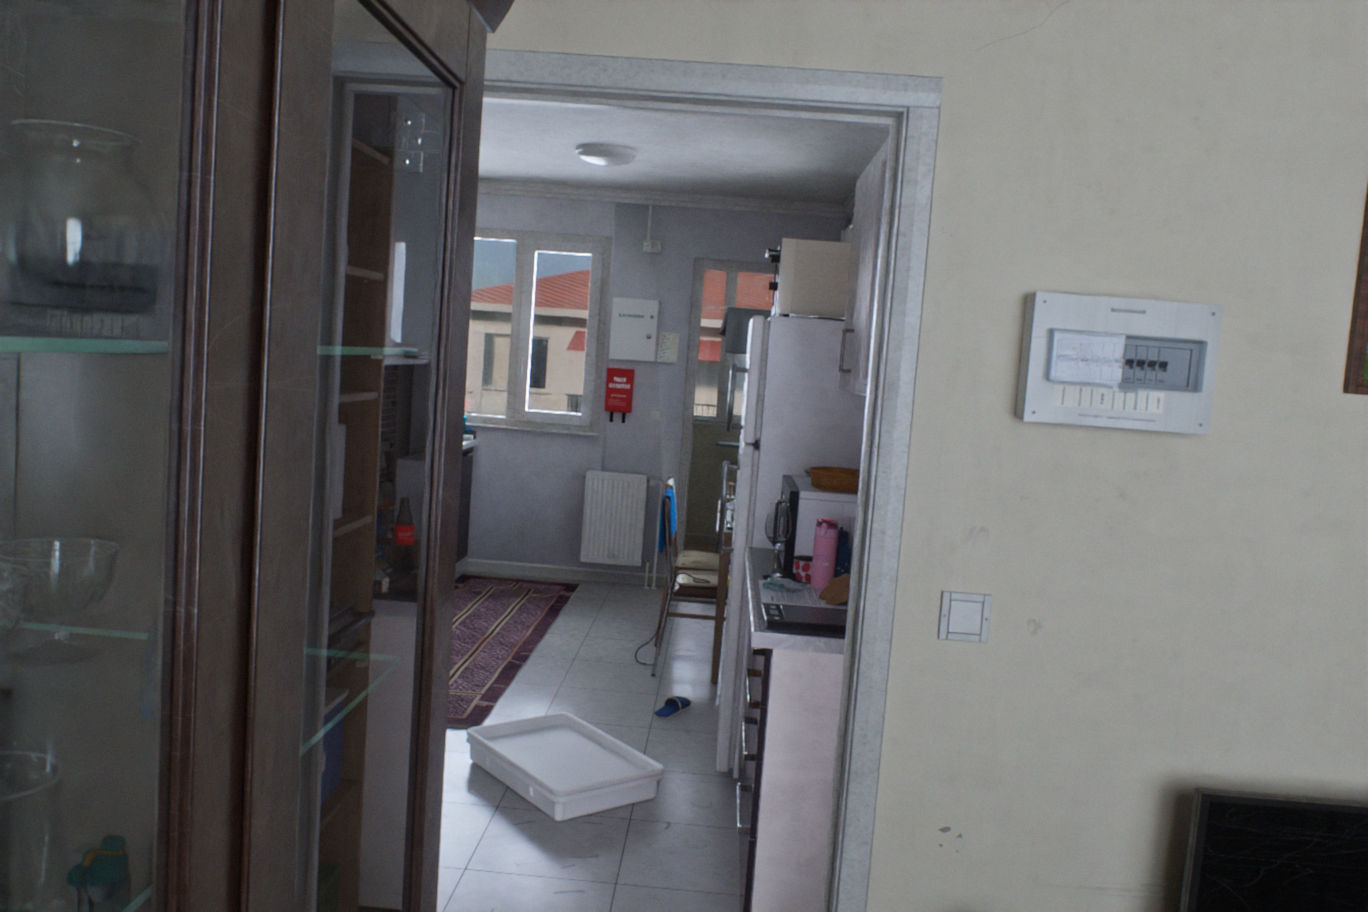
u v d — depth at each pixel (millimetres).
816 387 3827
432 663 877
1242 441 1812
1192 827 1730
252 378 503
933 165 1800
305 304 558
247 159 480
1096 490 1830
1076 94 1780
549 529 7289
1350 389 1779
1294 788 1855
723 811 3741
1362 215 1773
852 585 1922
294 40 504
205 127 447
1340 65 1756
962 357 1823
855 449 3838
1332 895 1714
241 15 463
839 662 2645
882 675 1873
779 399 3836
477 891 3070
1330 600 1826
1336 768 1849
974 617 1850
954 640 1862
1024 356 1790
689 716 4704
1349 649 1831
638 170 6251
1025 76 1781
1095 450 1825
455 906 2979
